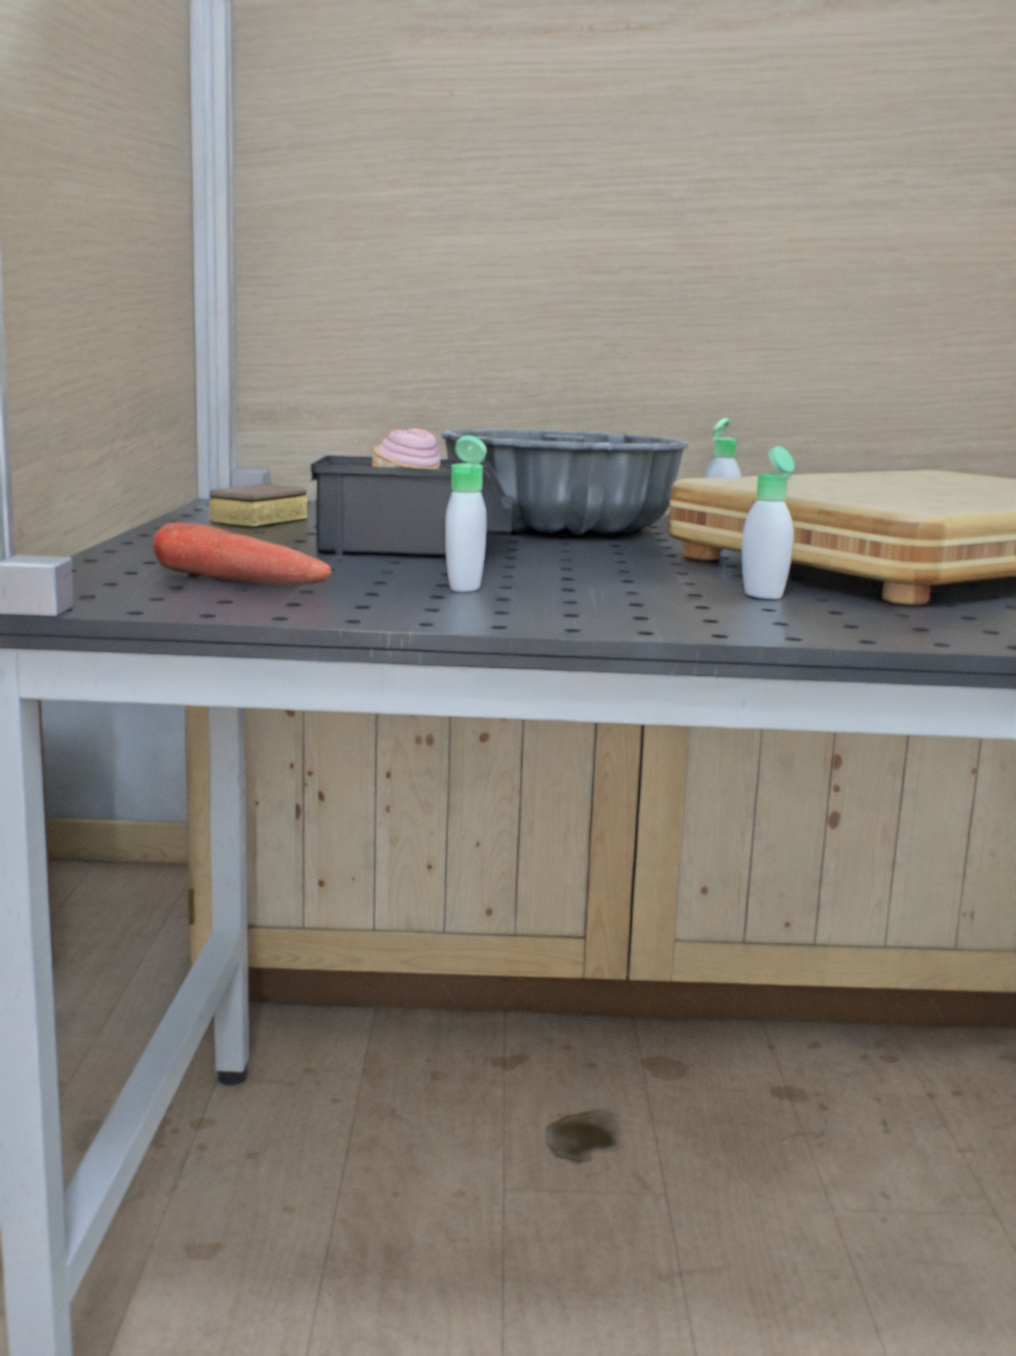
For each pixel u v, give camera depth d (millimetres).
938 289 1545
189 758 1816
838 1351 1326
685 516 1237
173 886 2391
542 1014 1979
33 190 1046
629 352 1572
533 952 1881
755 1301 1393
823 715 920
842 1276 1435
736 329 1562
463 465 1041
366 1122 1689
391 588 1062
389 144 1526
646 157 1521
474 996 1975
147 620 913
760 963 1883
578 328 1568
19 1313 1054
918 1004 1975
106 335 1235
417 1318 1352
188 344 1520
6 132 990
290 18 1498
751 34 1487
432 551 1217
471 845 1851
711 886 1864
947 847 1849
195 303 1536
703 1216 1528
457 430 1476
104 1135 1266
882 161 1514
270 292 1569
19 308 1029
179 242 1466
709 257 1544
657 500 1377
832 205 1527
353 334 1577
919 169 1515
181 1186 1548
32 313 1055
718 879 1861
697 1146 1662
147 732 2444
